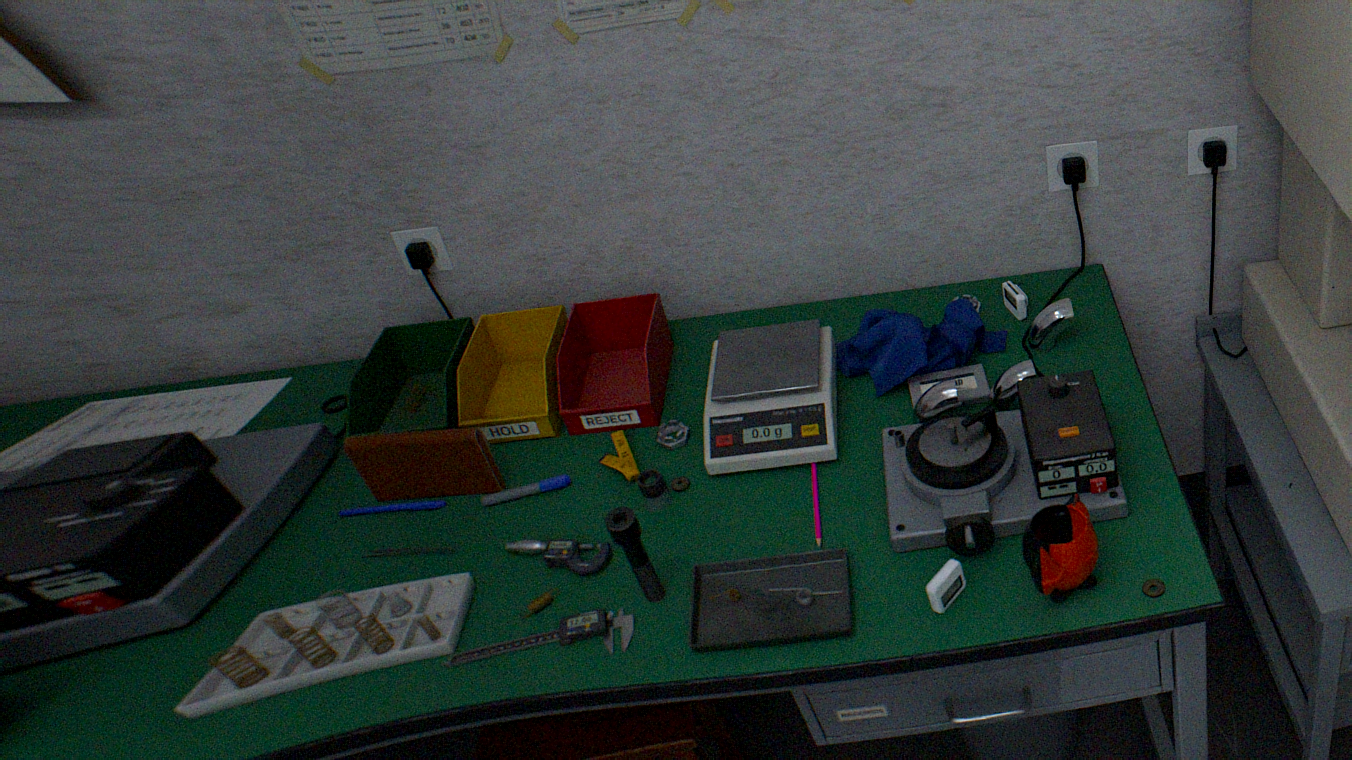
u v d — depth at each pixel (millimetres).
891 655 1151
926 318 1701
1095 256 1871
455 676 1013
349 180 1335
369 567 1122
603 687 1037
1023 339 1665
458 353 1365
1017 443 1435
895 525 1286
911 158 1669
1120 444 1492
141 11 1164
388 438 1175
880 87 1595
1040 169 1756
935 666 1172
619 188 1513
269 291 1368
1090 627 1223
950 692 1247
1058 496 1354
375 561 1131
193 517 1057
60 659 1023
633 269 1584
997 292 1775
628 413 1395
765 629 1151
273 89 1244
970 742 1758
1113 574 1293
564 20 1359
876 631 1177
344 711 967
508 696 1002
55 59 1168
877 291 1762
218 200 1288
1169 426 2114
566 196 1484
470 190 1415
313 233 1350
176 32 1182
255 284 1357
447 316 1491
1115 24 1677
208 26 1188
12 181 1220
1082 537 1220
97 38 1167
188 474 1062
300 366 1424
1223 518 2166
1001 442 1382
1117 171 1805
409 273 1433
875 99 1602
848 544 1287
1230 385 1896
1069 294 1783
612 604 1140
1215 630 2181
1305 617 1935
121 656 1022
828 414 1421
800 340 1511
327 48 1242
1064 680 1298
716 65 1484
